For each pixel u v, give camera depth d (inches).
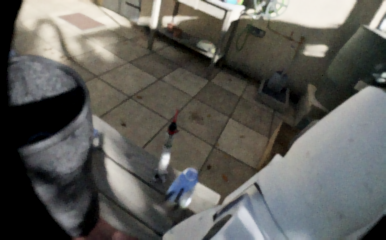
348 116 4.91
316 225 4.27
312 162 4.83
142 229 11.63
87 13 102.92
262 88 86.32
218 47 76.79
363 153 4.11
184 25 102.20
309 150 5.14
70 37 77.11
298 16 79.72
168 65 84.39
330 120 5.37
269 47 90.24
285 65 91.01
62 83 6.96
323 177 4.43
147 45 93.56
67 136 5.28
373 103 4.64
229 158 53.58
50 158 4.98
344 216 3.98
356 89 58.59
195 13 96.89
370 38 54.19
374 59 53.54
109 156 15.21
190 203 14.26
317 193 4.42
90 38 81.76
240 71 101.37
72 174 6.26
